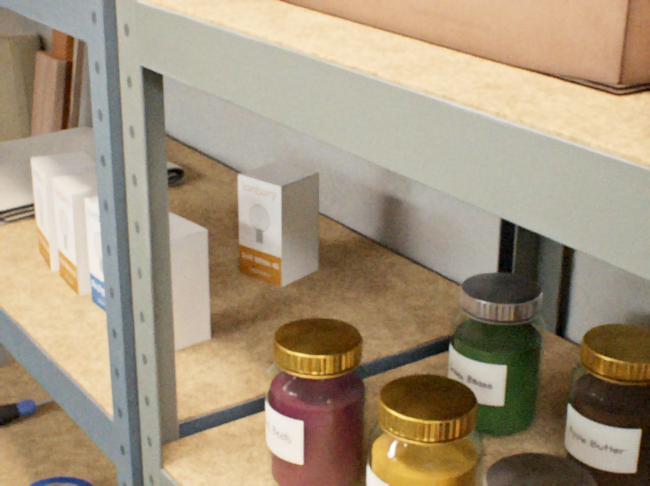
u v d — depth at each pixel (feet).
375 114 1.940
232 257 4.442
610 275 3.652
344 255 4.467
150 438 3.082
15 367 6.238
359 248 4.536
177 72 2.514
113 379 3.222
